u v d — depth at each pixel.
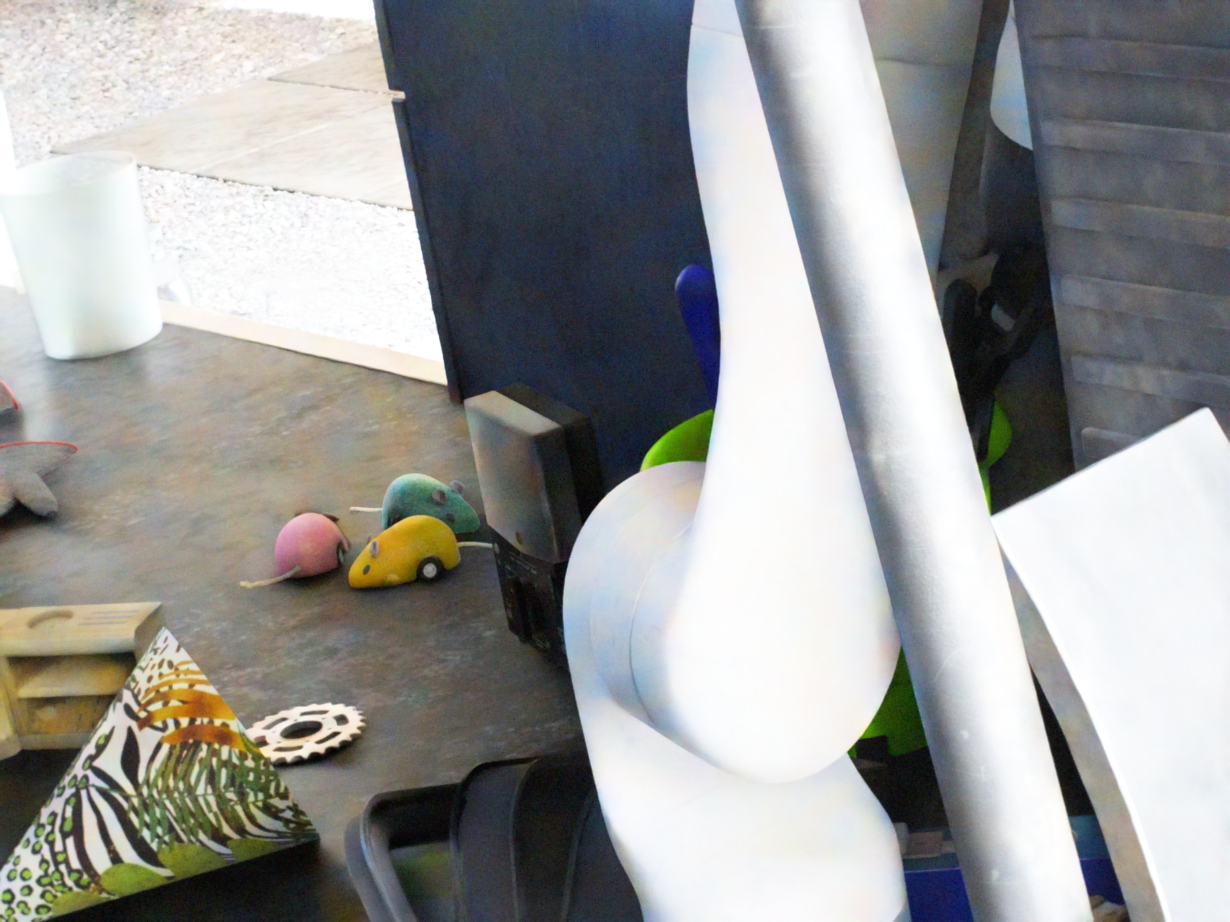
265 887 1.641
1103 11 0.841
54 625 1.845
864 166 0.666
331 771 1.760
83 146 5.870
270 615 1.993
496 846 1.265
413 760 1.756
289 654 1.929
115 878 1.629
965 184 1.739
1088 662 0.728
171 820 1.616
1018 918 0.687
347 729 1.799
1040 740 0.687
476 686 1.836
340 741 1.787
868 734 1.648
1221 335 0.849
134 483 2.276
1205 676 0.750
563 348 2.072
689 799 1.139
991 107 1.417
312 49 6.352
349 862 1.296
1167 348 0.865
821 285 0.673
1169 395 0.867
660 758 1.142
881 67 1.031
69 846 1.623
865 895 1.118
